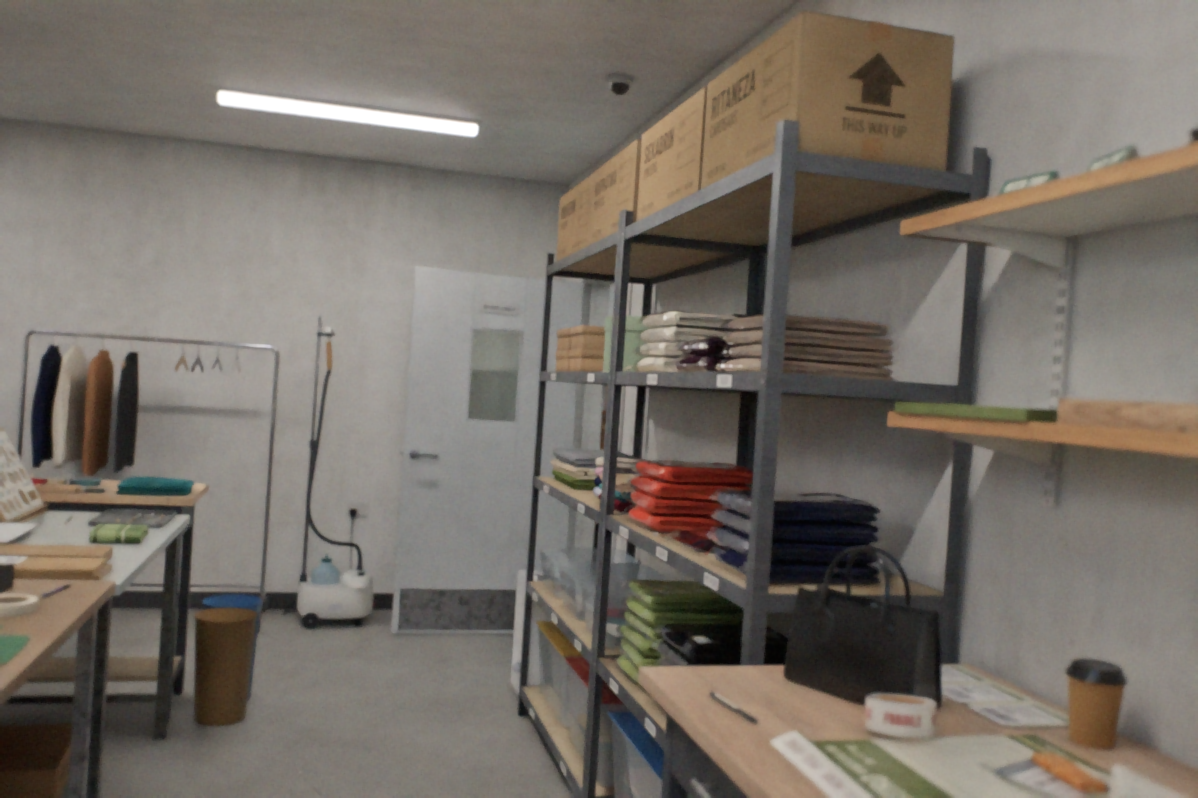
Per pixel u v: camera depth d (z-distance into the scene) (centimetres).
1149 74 177.3
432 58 402.9
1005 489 208.1
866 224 264.0
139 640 512.2
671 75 404.7
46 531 332.4
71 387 527.3
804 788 138.2
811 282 300.0
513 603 571.5
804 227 289.8
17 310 559.2
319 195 599.1
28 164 559.0
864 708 176.4
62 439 512.9
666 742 189.6
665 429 423.2
